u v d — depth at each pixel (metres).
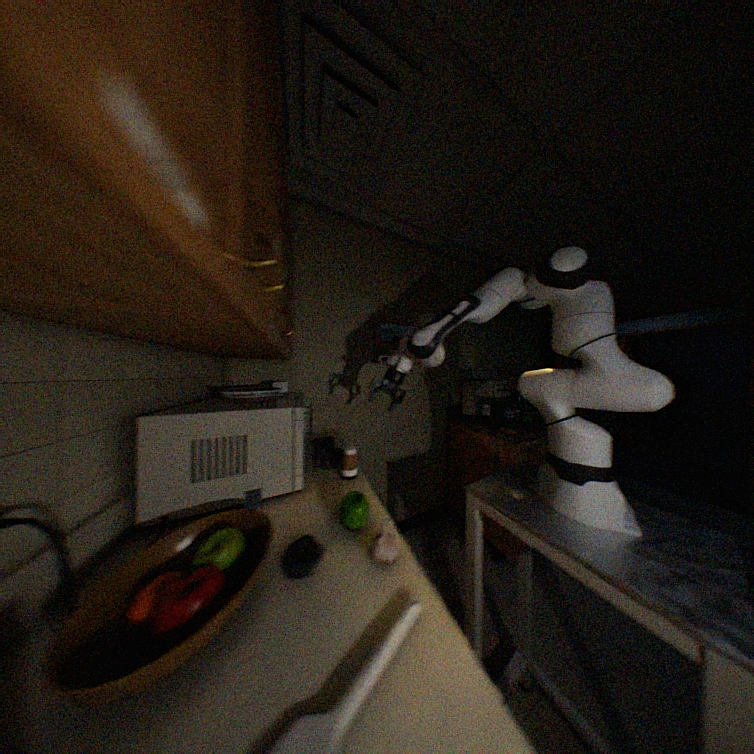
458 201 1.067
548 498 0.470
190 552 0.339
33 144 0.065
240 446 0.483
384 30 0.537
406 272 1.372
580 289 0.446
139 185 0.084
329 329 1.135
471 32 0.541
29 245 0.114
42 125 0.060
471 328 1.671
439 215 1.161
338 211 1.136
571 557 0.342
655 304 1.945
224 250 0.174
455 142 0.796
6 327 0.242
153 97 0.100
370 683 0.205
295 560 0.341
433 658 0.231
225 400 0.663
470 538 0.529
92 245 0.114
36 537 0.271
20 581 0.248
